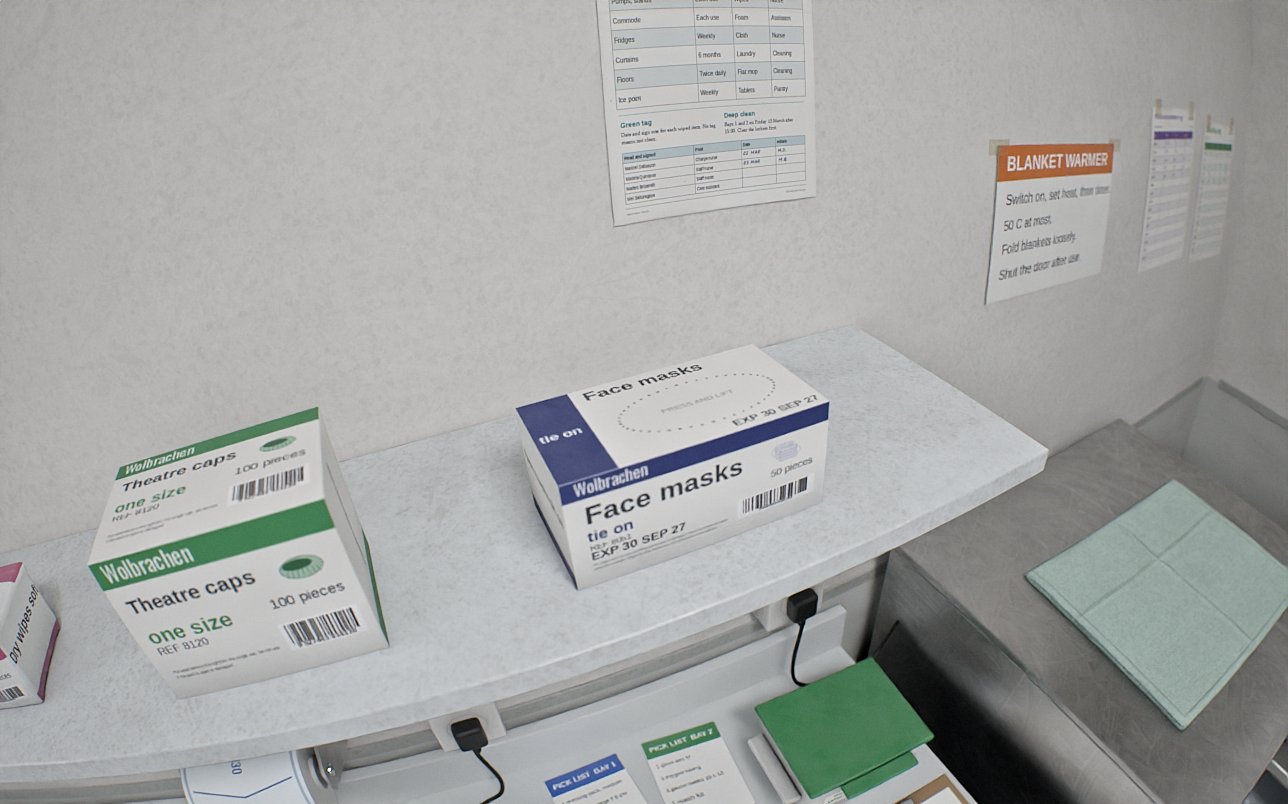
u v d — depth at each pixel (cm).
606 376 66.1
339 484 42.1
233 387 52.2
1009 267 81.9
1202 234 105.3
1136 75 79.1
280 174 47.0
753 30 56.4
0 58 31.2
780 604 85.2
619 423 44.9
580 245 59.6
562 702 83.6
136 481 35.9
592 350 64.4
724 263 65.8
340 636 37.8
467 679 37.5
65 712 31.5
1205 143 94.5
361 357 56.0
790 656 94.0
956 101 68.2
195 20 38.7
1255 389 119.0
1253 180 106.3
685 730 87.8
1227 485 131.1
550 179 56.0
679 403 46.4
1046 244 83.4
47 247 39.9
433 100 49.5
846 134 64.8
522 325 60.6
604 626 40.8
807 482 47.6
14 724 29.1
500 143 53.1
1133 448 100.0
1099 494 91.6
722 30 55.4
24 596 34.2
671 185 60.2
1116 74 77.2
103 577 29.4
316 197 49.0
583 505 40.8
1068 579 76.8
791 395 46.1
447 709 37.2
